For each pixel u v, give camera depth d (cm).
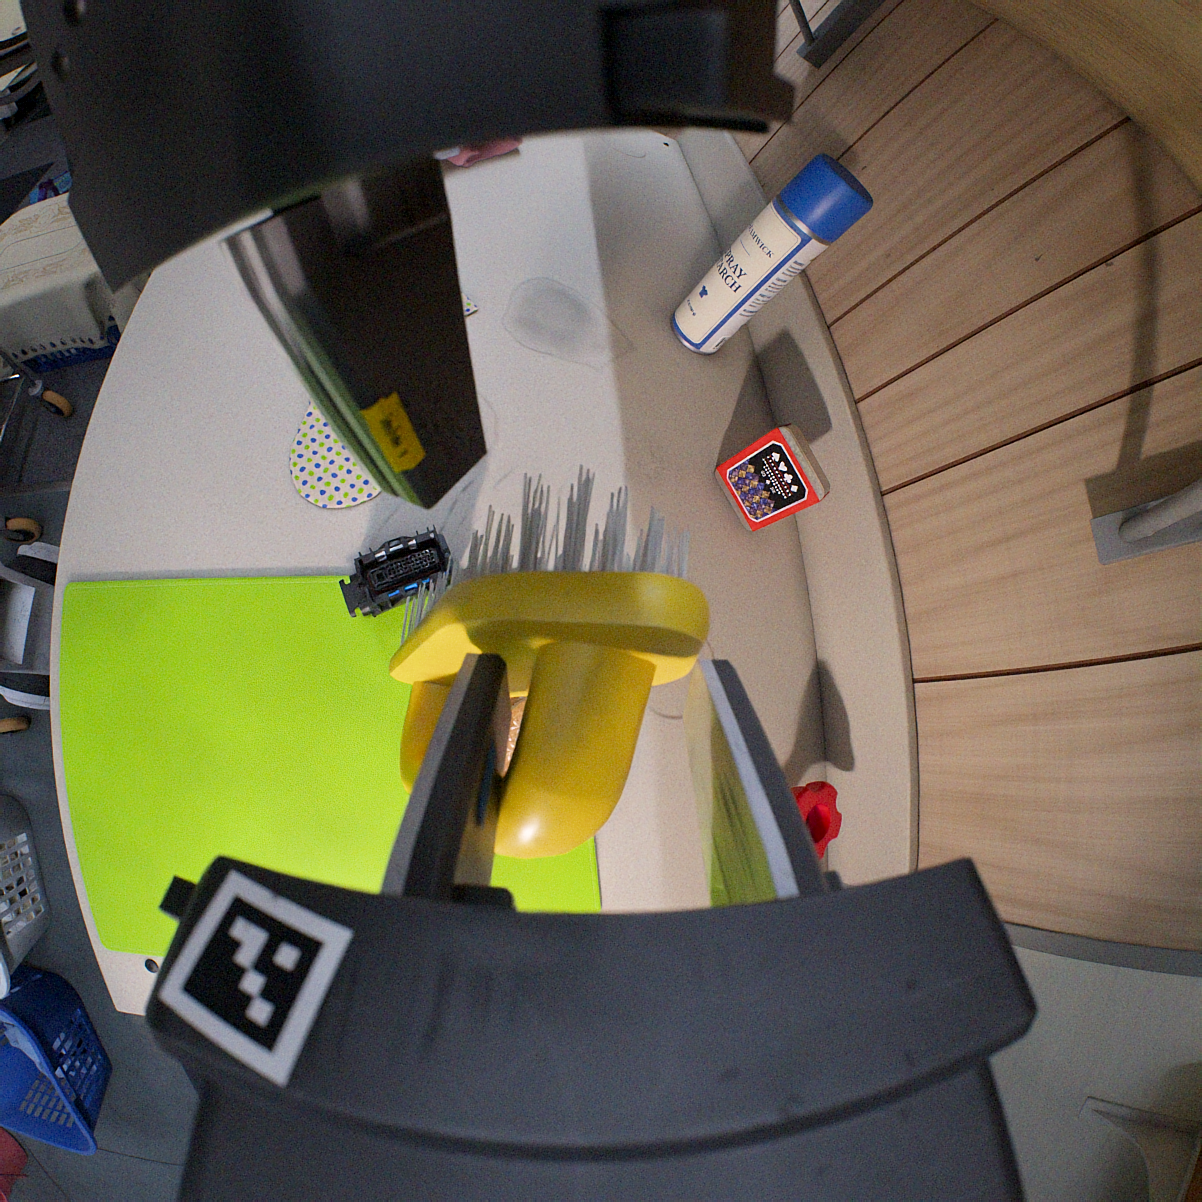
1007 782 26.3
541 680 8.8
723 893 6.9
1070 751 21.8
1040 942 19.9
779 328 45.1
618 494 9.9
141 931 16.2
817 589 43.5
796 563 44.8
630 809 32.9
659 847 33.3
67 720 17.0
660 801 34.0
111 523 20.5
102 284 52.9
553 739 8.4
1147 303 13.0
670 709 35.8
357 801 25.2
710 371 45.2
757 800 6.4
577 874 30.0
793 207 26.9
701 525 40.4
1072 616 22.4
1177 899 11.2
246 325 26.3
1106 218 13.1
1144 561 17.1
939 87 19.6
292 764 23.9
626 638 8.1
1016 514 26.3
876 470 38.5
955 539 31.5
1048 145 14.1
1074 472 21.5
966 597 30.8
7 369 49.8
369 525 28.9
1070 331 19.3
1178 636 14.8
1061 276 18.4
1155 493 15.9
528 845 8.7
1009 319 23.6
